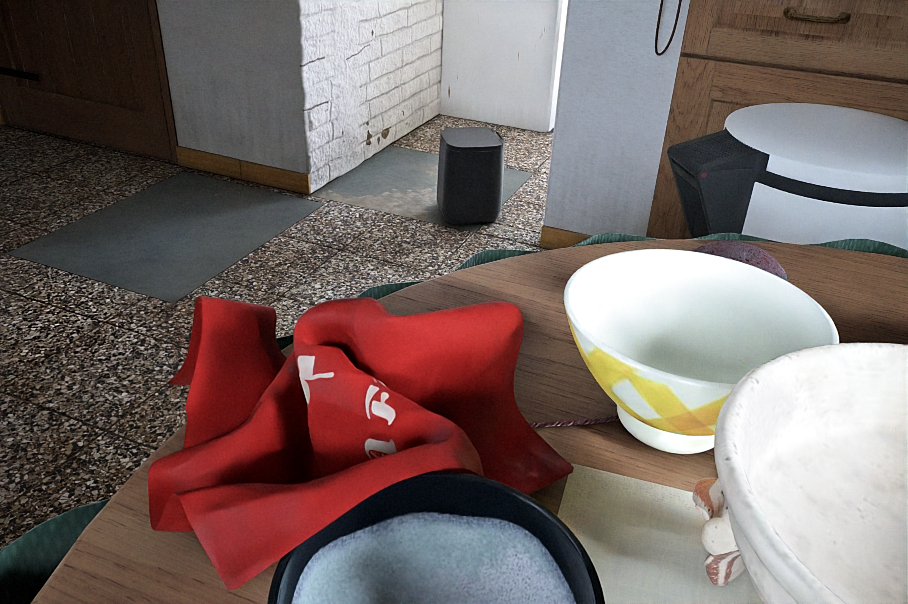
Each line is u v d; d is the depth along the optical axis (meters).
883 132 1.224
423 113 3.364
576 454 0.464
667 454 0.467
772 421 0.328
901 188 1.110
